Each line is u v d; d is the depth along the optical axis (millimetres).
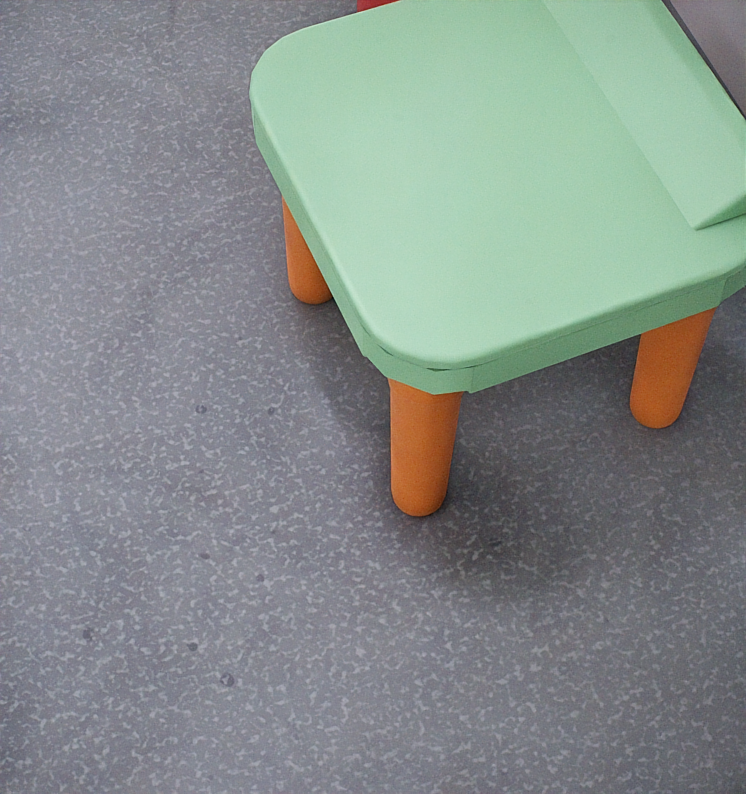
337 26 1133
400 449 1121
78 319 1260
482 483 1196
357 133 1086
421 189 1064
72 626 1135
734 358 1252
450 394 1059
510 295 1024
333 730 1101
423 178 1068
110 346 1249
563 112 1098
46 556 1161
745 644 1136
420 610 1146
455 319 1015
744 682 1122
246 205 1316
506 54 1123
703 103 1070
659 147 1078
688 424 1223
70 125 1355
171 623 1138
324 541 1171
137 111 1363
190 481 1193
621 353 1253
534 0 1149
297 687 1116
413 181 1067
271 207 1316
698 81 1077
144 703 1108
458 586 1155
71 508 1180
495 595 1152
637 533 1178
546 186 1067
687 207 1057
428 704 1111
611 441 1215
